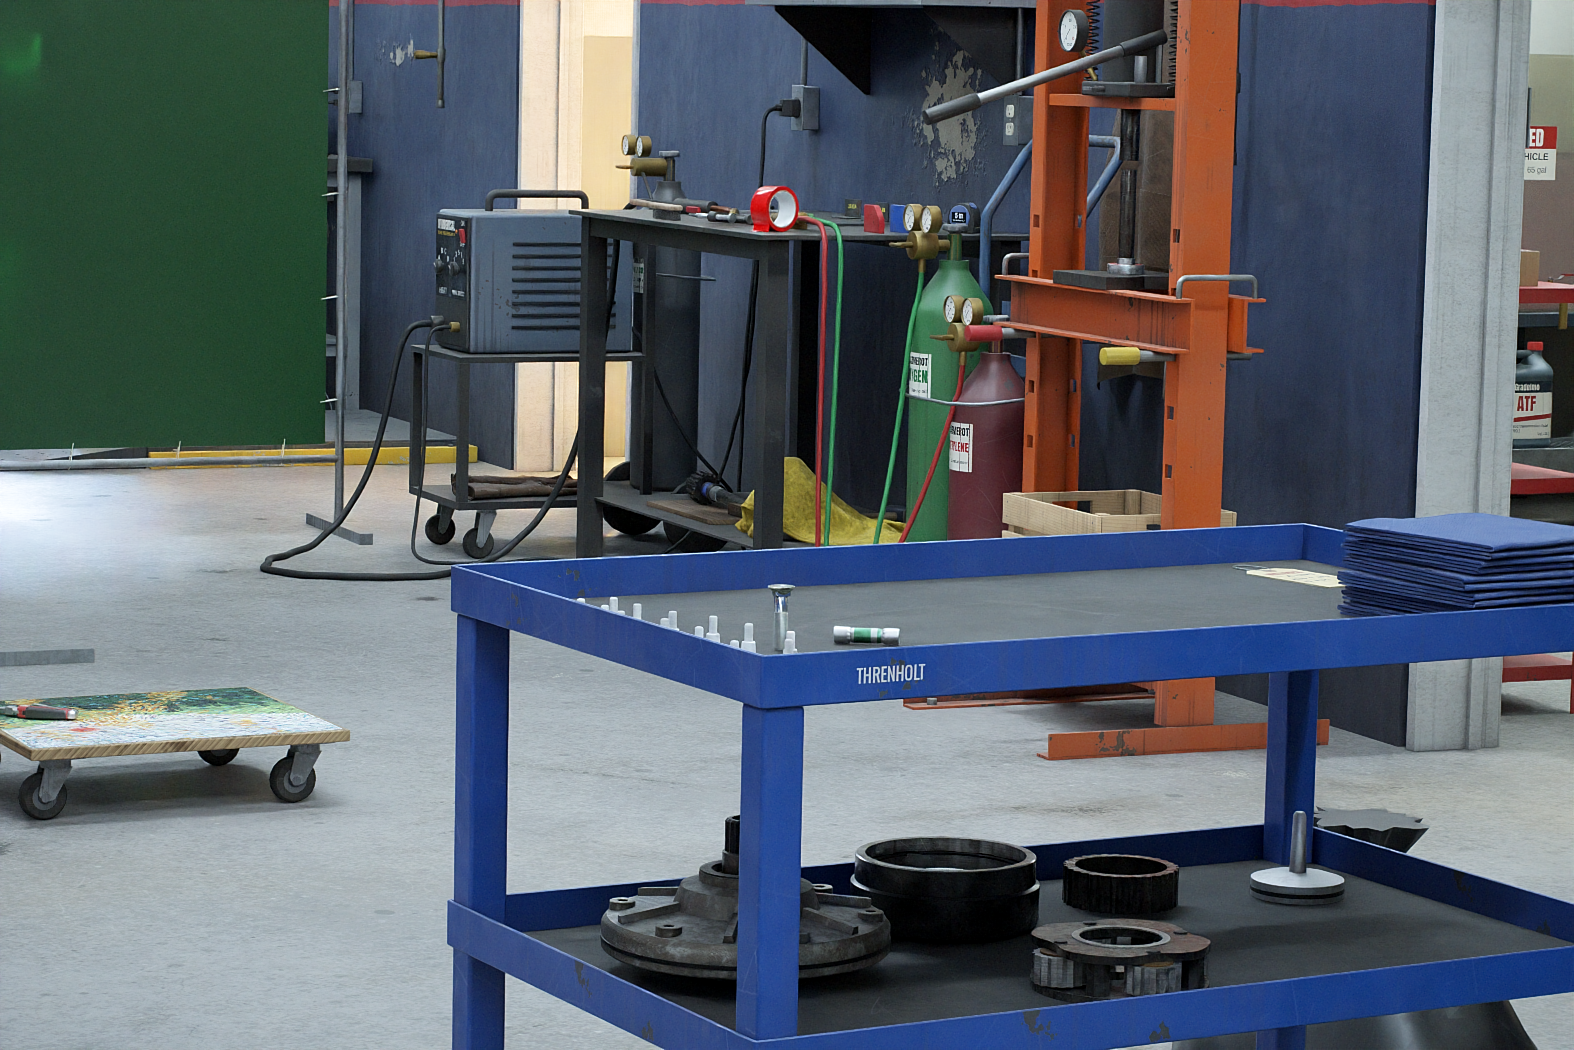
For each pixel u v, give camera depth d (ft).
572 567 11.503
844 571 11.947
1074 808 23.108
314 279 34.696
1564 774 24.569
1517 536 11.225
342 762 24.048
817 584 11.907
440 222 33.963
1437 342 24.963
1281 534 12.718
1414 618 10.733
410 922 19.745
